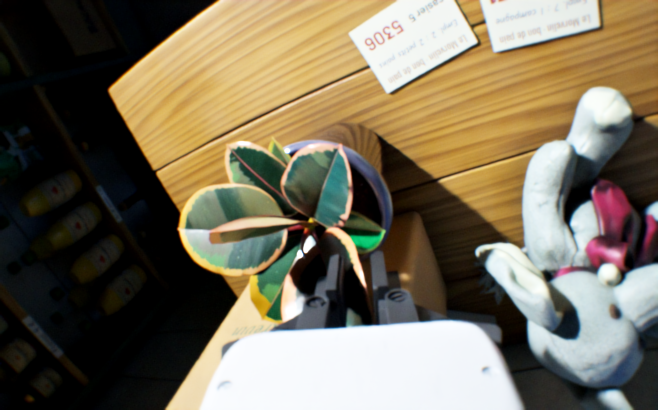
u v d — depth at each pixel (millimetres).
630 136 287
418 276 324
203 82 389
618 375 203
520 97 305
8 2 985
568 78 282
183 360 807
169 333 963
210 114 408
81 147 1010
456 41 296
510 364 436
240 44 355
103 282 1067
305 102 370
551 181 273
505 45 284
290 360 111
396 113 349
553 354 229
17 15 1063
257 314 351
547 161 273
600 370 203
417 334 117
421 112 342
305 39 336
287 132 393
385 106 349
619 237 245
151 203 1513
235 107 395
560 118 302
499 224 376
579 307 215
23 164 885
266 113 392
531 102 304
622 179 308
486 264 246
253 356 116
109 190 1332
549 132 312
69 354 994
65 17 980
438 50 305
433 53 308
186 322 980
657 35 241
